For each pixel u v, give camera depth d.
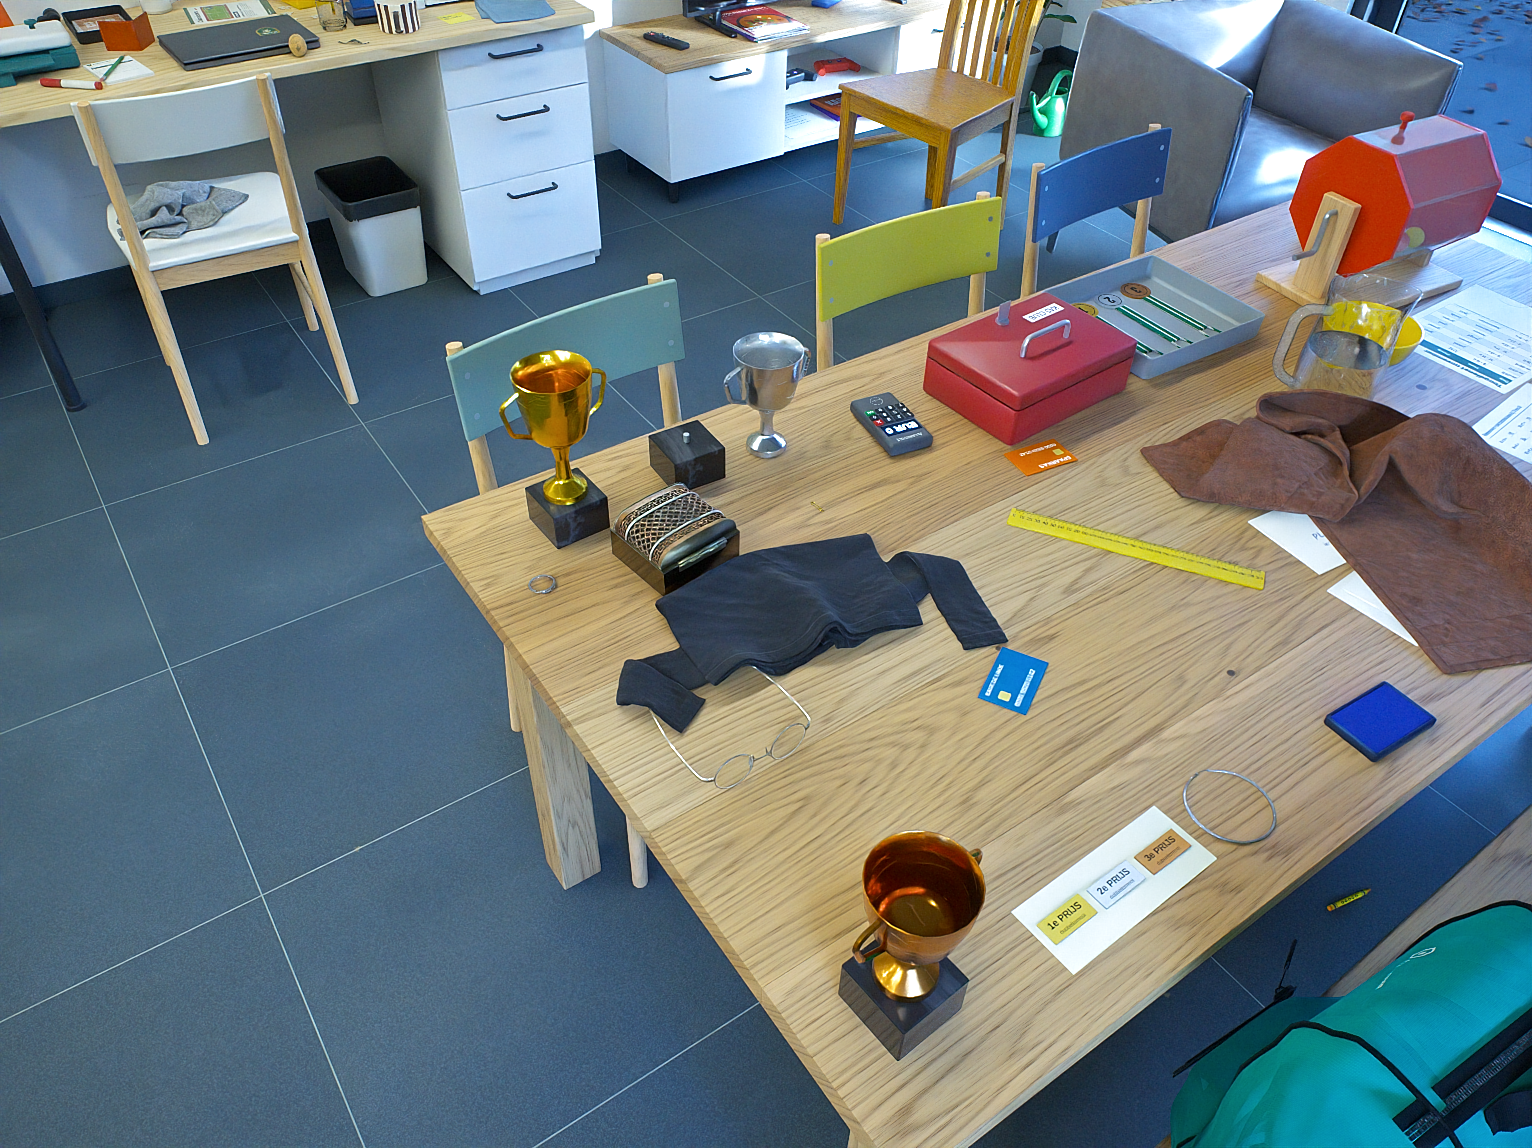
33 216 3.125
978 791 1.127
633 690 1.194
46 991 1.737
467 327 3.232
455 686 2.216
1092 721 1.197
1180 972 0.994
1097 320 1.661
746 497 1.470
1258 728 1.194
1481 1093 0.783
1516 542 1.408
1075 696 1.223
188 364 3.061
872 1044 0.934
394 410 2.916
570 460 2.771
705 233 3.704
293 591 2.408
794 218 3.800
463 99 2.996
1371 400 1.537
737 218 3.792
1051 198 2.156
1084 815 1.108
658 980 1.769
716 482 1.492
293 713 2.157
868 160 4.175
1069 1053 0.931
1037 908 1.029
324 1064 1.662
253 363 3.070
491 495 1.463
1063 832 1.092
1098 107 3.218
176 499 2.630
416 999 1.738
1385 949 1.337
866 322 3.295
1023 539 1.417
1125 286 1.900
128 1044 1.678
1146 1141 1.602
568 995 1.748
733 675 1.237
